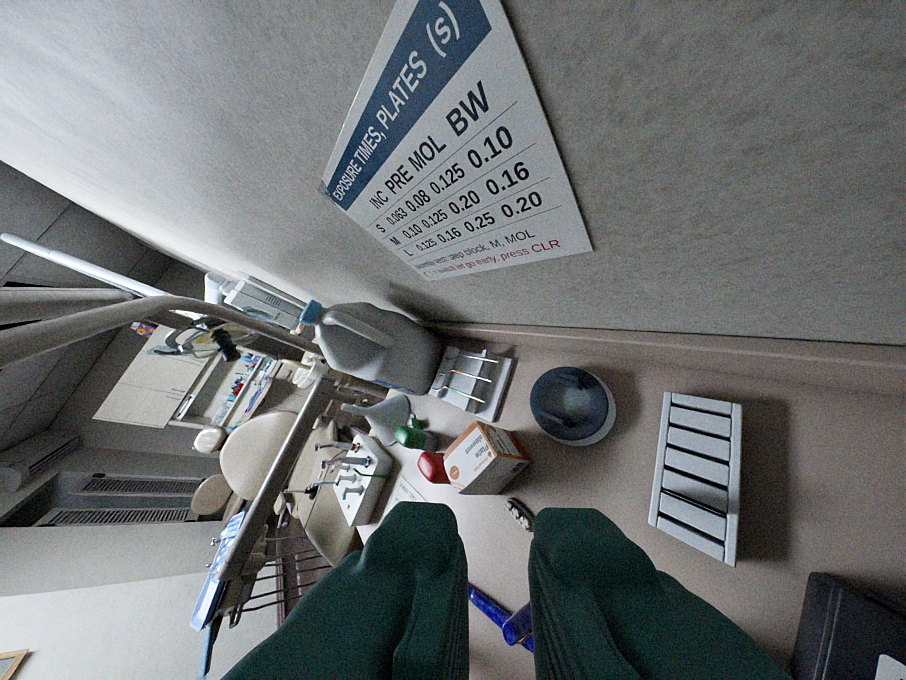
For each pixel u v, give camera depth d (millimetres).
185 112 172
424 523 60
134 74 152
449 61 86
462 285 270
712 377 191
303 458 1673
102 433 2561
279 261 530
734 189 87
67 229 1388
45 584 1377
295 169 188
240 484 1489
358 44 92
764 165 77
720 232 104
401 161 139
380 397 2051
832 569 119
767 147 73
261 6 91
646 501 186
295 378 1912
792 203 83
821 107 60
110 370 2566
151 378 2092
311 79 113
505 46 76
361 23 86
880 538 113
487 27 73
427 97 100
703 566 152
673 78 68
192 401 2320
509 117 95
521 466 254
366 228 231
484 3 69
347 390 2943
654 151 87
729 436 157
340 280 472
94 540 1726
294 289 872
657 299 162
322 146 153
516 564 229
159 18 110
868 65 50
